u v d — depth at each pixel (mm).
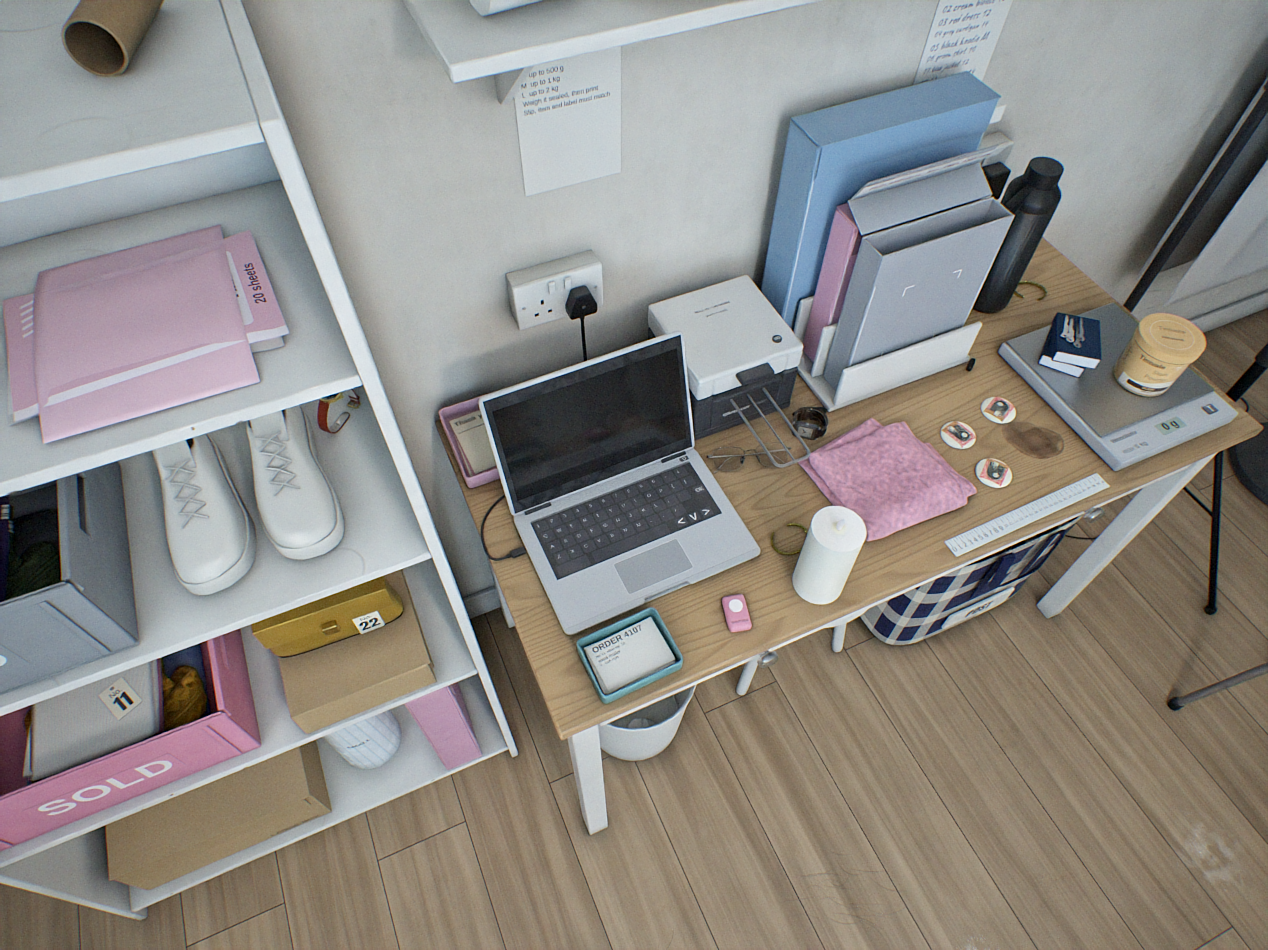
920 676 1903
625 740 1633
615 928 1601
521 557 1239
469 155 1065
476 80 994
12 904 1626
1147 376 1346
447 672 1384
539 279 1229
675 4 839
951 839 1697
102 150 550
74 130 564
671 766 1783
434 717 1476
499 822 1716
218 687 1203
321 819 1653
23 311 817
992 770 1778
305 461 1056
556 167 1133
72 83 599
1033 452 1355
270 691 1365
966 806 1735
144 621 1003
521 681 1896
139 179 900
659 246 1329
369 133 988
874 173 1239
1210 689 1767
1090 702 1867
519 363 1400
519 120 1056
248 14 841
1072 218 1776
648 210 1262
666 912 1618
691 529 1254
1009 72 1360
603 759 1792
